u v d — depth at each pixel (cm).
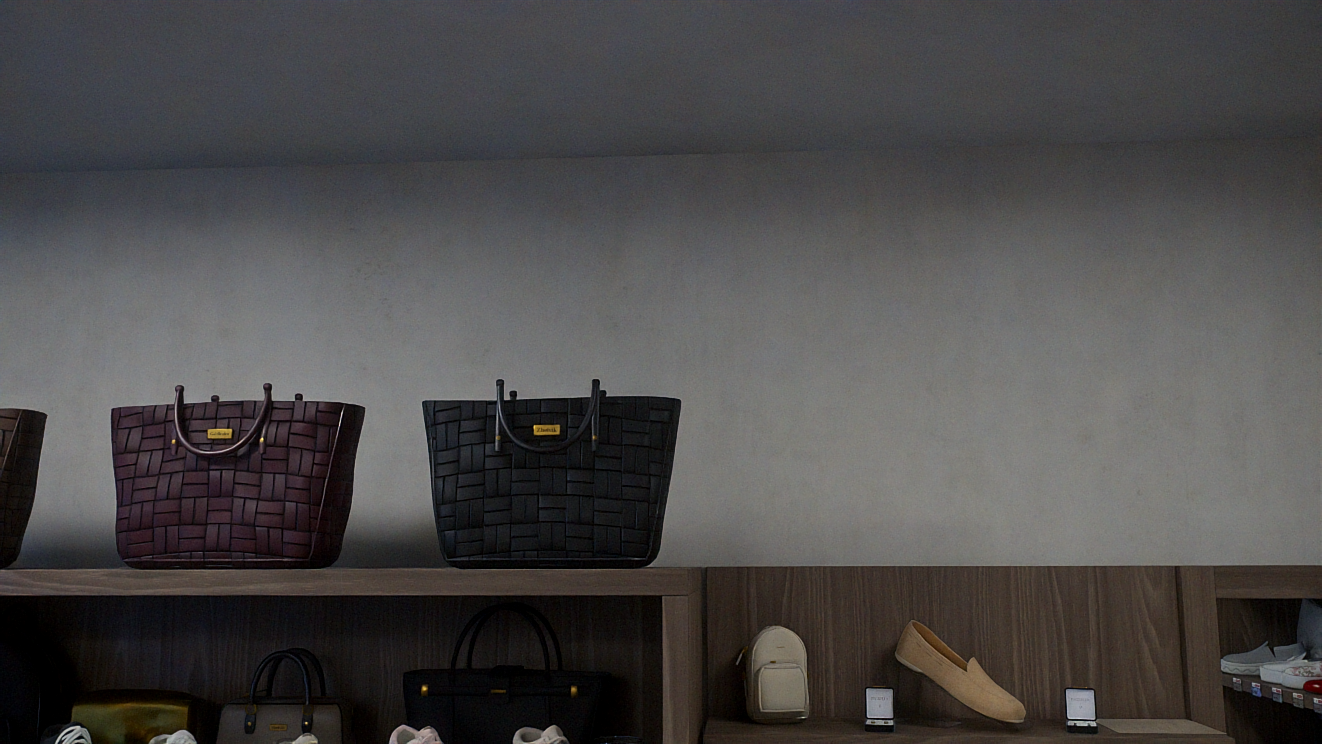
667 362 237.4
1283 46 193.0
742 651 216.8
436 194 246.7
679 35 188.4
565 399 191.4
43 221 252.6
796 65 200.0
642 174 243.9
